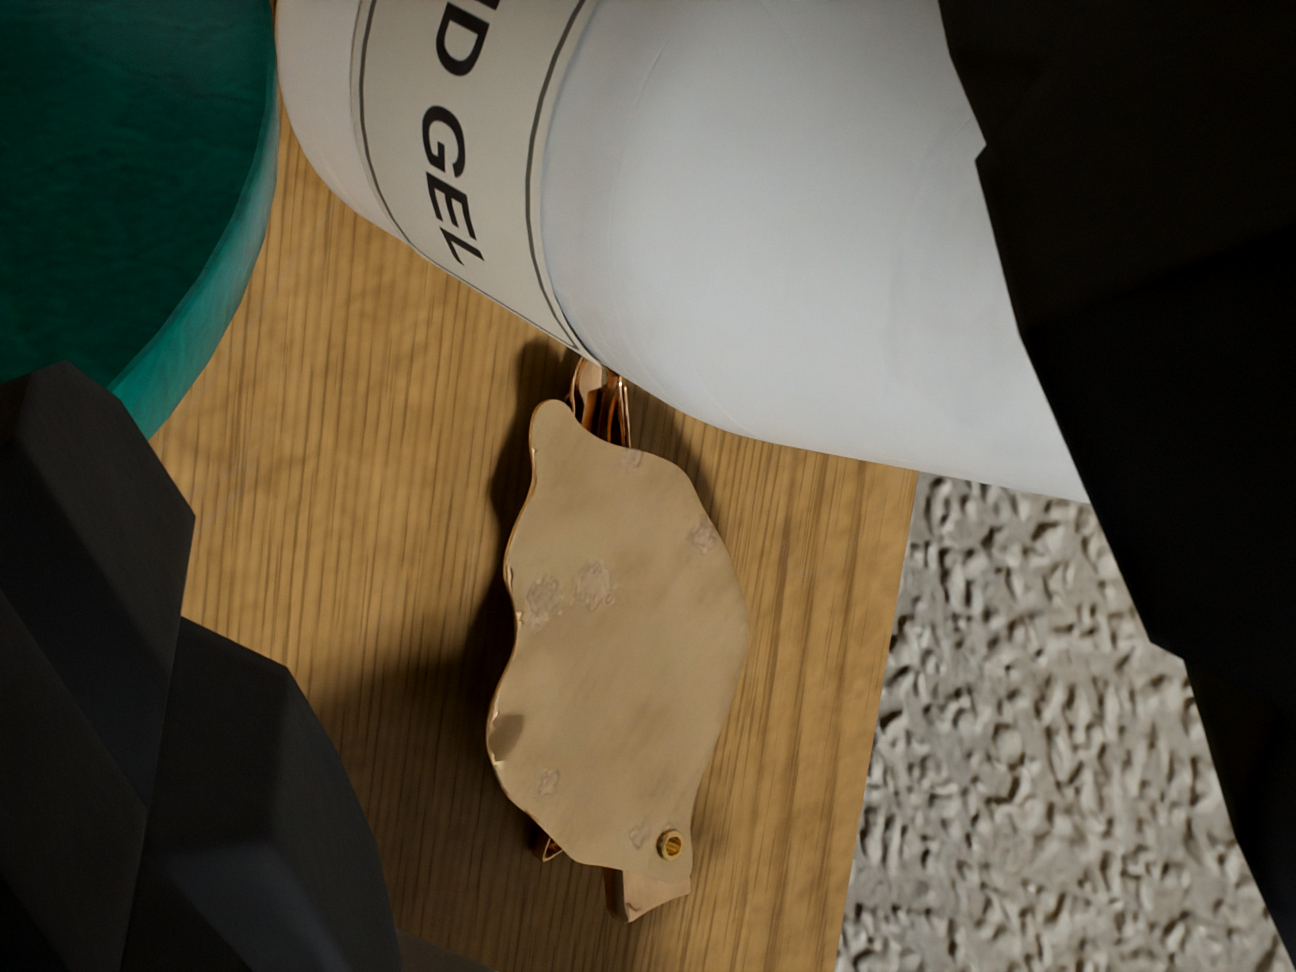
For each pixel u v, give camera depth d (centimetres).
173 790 7.2
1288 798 5.9
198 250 19.8
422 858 37.3
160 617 7.1
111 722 6.9
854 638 40.7
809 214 26.4
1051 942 42.4
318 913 7.4
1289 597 5.6
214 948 6.8
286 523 33.8
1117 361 5.4
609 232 27.6
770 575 39.1
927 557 42.7
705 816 40.2
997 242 5.7
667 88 27.0
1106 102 5.9
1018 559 41.4
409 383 34.1
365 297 33.3
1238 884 39.7
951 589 42.5
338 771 7.9
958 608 42.5
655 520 35.8
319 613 34.7
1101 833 41.3
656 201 27.2
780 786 40.9
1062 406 5.5
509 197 28.5
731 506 38.2
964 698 42.7
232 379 32.6
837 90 26.4
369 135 30.0
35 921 6.0
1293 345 5.4
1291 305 5.4
